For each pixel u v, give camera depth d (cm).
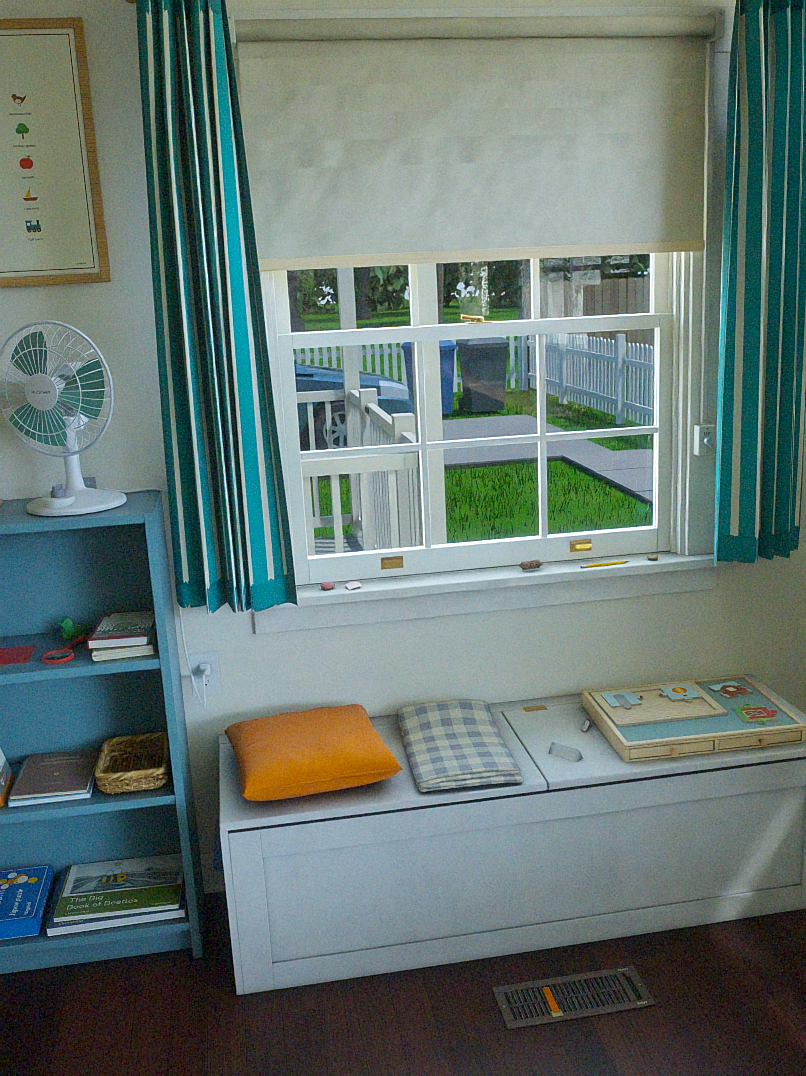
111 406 225.5
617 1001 232.4
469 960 249.5
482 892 246.5
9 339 228.0
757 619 294.2
